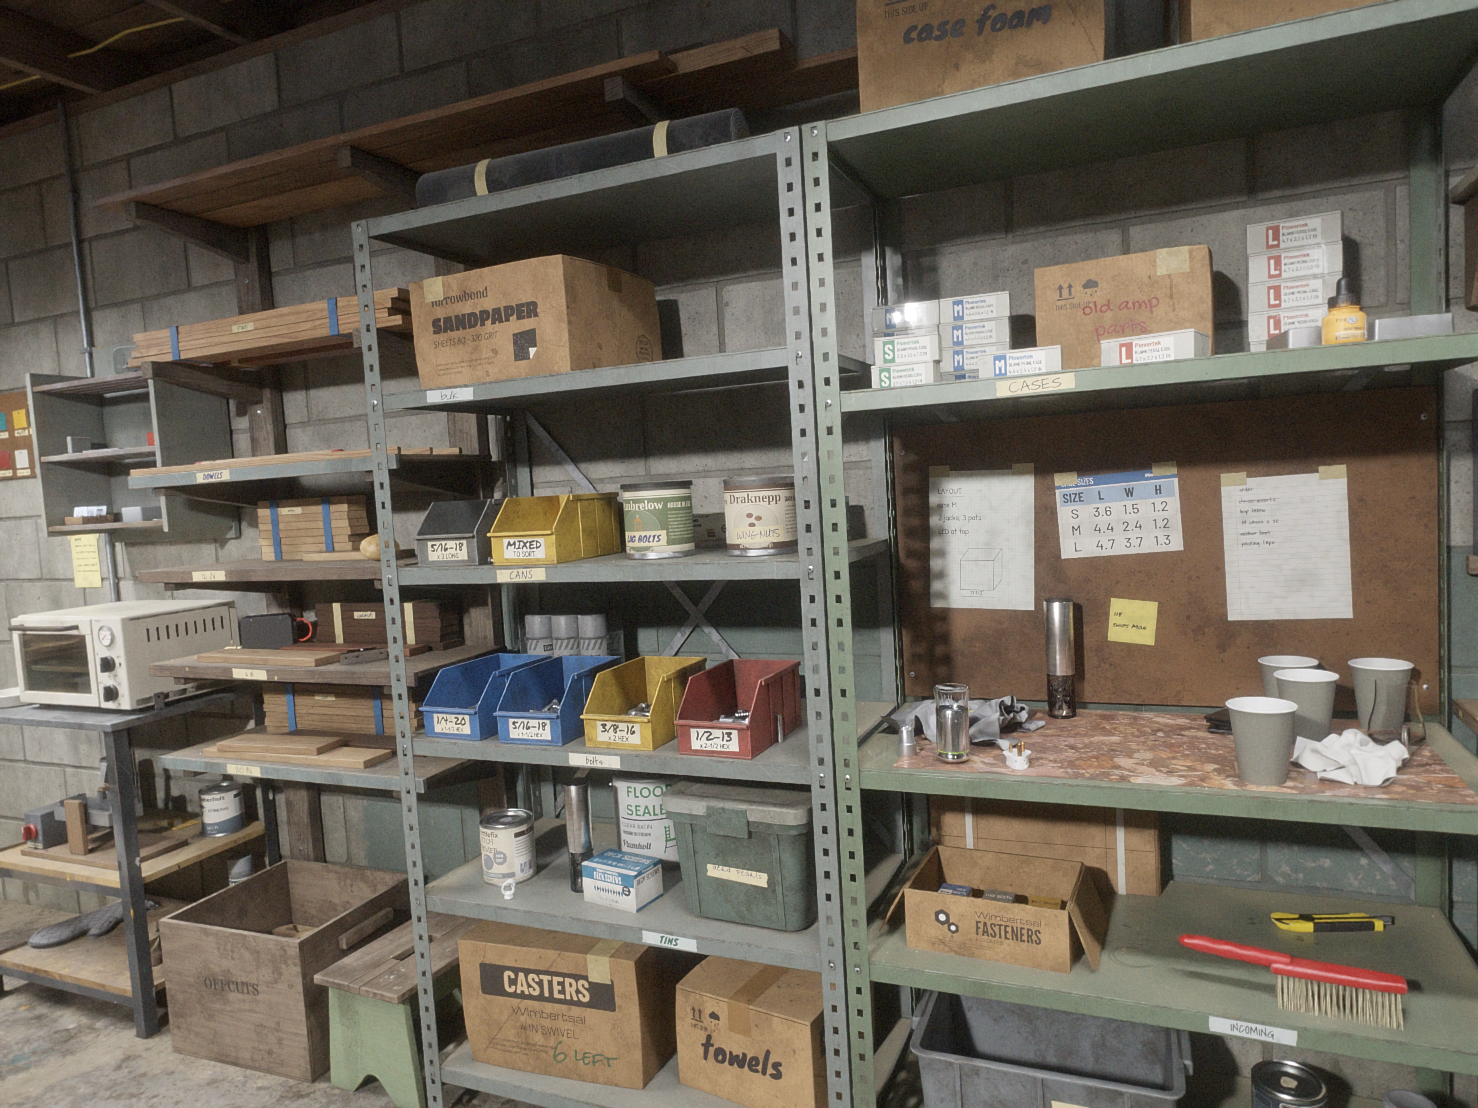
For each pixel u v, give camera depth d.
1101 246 1.741
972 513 1.855
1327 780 1.339
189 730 2.838
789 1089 1.697
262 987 2.163
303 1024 2.127
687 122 1.641
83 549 2.952
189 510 2.529
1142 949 1.533
